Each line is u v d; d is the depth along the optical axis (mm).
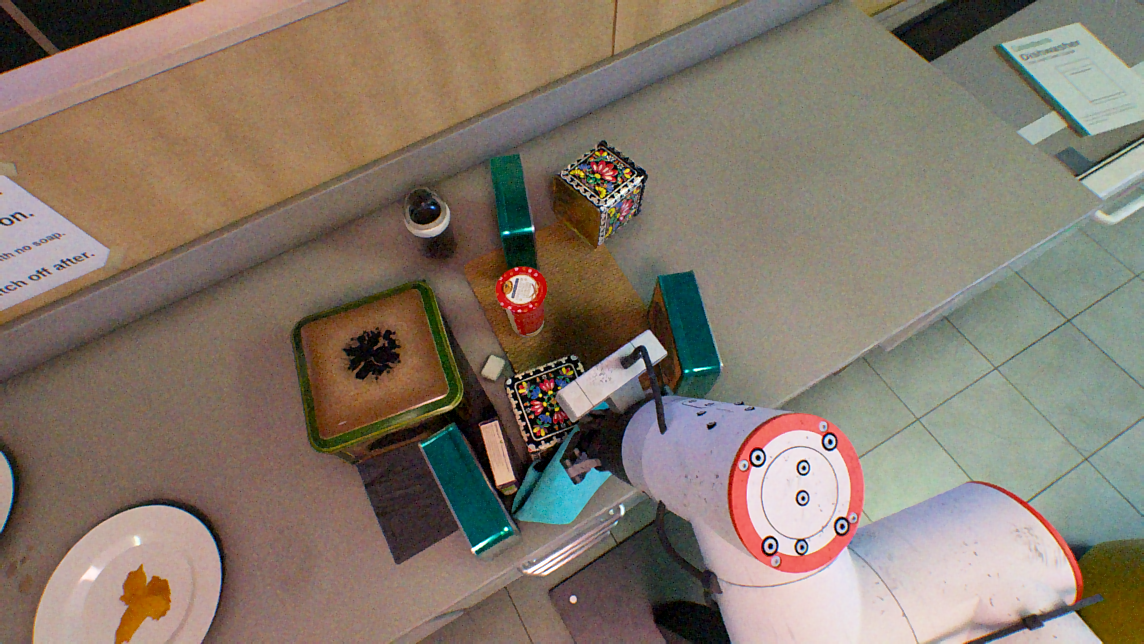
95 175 689
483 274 885
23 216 682
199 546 712
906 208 911
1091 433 1635
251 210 849
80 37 2290
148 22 637
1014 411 1671
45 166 651
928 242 882
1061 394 1688
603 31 918
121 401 821
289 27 665
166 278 842
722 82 1050
